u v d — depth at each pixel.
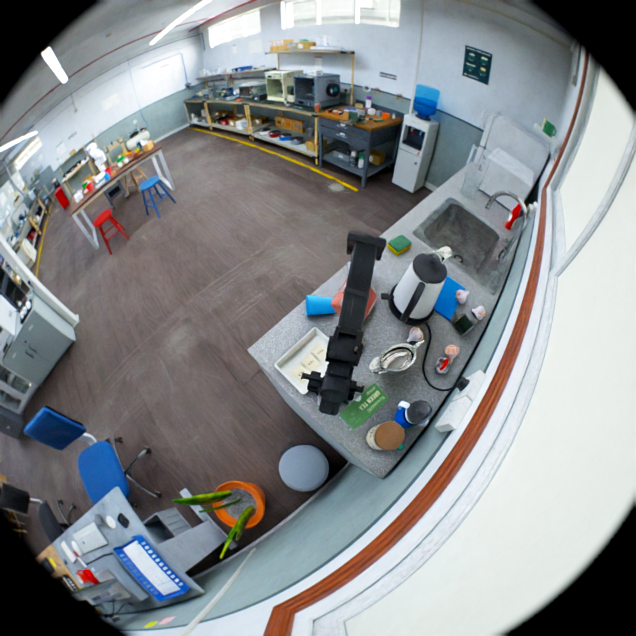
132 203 2.933
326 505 0.880
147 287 2.103
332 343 0.520
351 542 0.393
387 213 2.530
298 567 0.413
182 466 1.345
